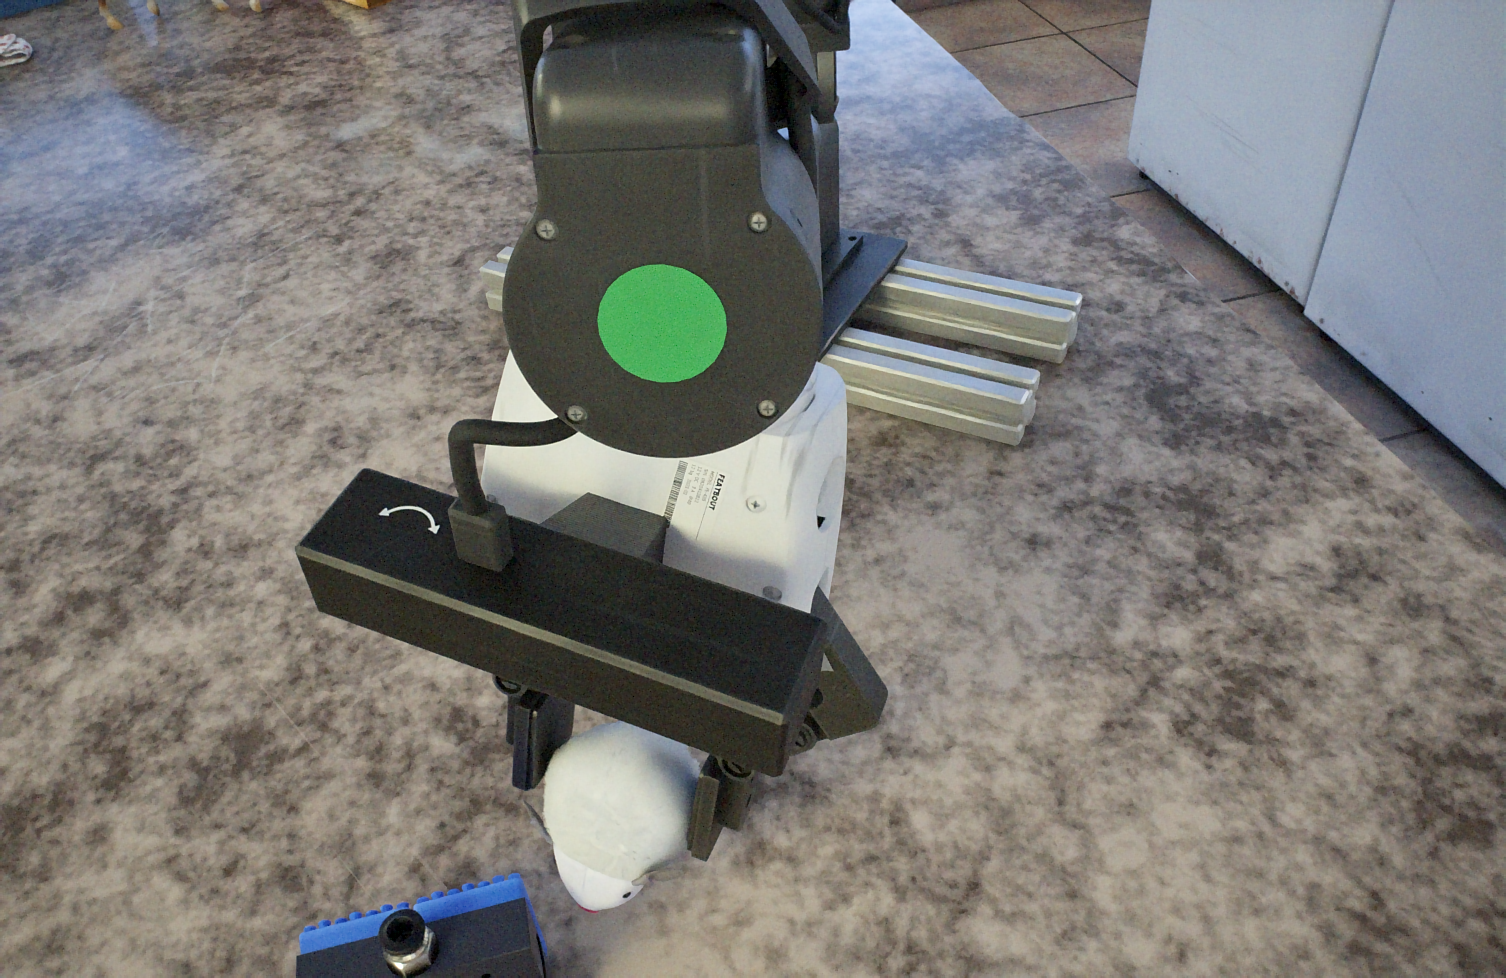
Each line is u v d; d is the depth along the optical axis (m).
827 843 0.433
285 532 0.584
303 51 1.086
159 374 0.699
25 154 0.958
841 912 0.413
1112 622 0.504
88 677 0.521
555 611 0.261
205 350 0.715
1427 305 1.818
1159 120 2.449
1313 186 2.035
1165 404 0.612
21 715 0.506
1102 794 0.441
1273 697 0.469
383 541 0.274
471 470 0.245
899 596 0.523
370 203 0.847
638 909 0.419
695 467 0.287
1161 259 0.717
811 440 0.286
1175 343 0.652
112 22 1.170
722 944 0.407
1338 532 0.534
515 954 0.359
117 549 0.584
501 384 0.304
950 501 0.568
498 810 0.454
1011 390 0.582
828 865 0.427
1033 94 2.983
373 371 0.686
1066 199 0.781
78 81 1.074
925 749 0.461
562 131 0.191
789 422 0.286
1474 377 1.756
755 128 0.192
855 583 0.531
